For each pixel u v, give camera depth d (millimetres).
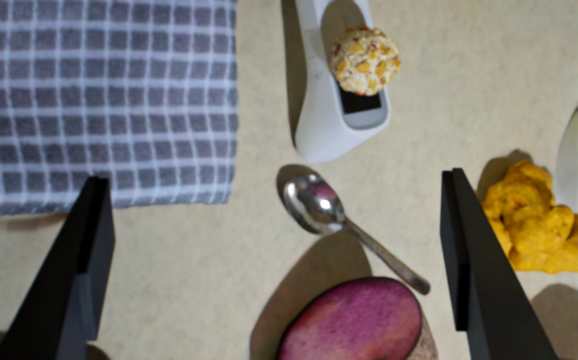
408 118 791
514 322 217
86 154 544
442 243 259
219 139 598
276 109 713
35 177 522
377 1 760
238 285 708
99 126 549
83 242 232
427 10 792
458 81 820
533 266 827
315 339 718
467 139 832
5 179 511
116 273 648
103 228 243
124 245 650
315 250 747
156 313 669
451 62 813
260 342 724
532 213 818
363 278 746
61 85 538
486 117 843
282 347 723
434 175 813
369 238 761
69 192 535
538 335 214
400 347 686
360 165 766
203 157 589
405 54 782
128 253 652
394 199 790
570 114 908
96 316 232
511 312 219
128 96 561
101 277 239
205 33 585
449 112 817
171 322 677
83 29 540
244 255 709
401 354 682
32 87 530
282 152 720
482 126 841
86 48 542
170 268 673
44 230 614
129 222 650
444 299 833
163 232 667
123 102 559
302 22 690
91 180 249
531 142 880
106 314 646
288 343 724
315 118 698
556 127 898
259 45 699
